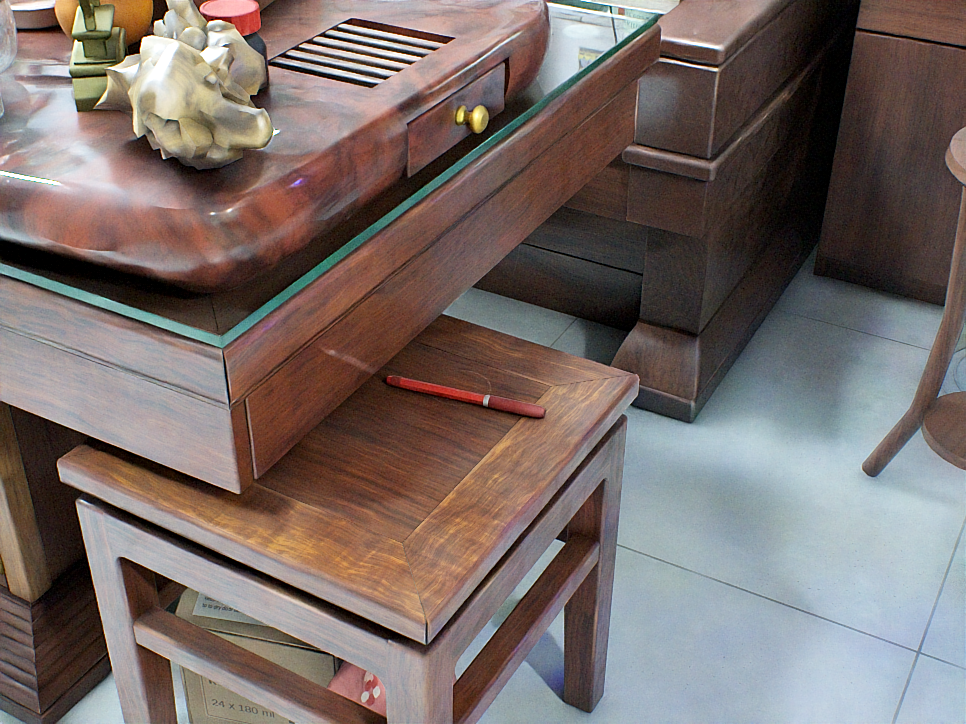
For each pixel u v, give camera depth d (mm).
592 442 1008
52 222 808
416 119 946
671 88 1445
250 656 1011
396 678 881
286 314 845
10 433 1178
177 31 832
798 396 1721
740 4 1509
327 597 867
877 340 1840
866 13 1744
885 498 1542
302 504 922
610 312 1851
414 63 995
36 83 955
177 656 1028
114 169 830
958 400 1483
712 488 1556
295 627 915
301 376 913
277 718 1185
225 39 829
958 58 1713
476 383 1053
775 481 1568
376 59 1004
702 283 1618
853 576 1428
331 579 859
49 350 911
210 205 791
